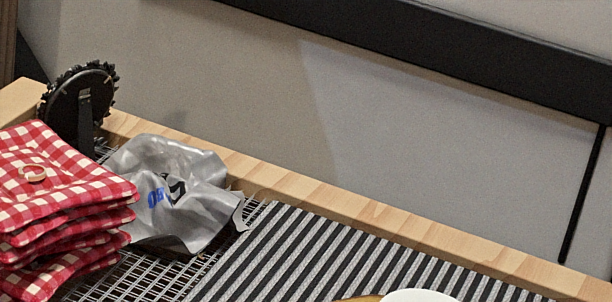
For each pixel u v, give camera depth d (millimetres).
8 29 1370
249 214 1276
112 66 1207
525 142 1396
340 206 1215
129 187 1038
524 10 1338
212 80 1515
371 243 1186
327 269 1134
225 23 1478
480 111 1401
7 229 961
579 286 1163
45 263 1039
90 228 1028
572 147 1378
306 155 1507
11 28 1376
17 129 1095
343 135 1478
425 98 1420
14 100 1289
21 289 996
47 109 1171
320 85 1463
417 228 1204
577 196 1394
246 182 1232
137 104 1569
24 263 992
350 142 1478
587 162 1378
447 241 1192
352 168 1491
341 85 1453
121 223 1046
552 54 1330
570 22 1324
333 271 1133
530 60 1342
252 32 1469
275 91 1489
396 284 1132
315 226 1195
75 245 1048
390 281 1135
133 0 1513
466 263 1175
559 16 1326
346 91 1454
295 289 1098
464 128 1417
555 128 1376
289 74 1473
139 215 1123
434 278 1151
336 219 1210
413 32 1379
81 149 1209
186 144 1197
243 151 1538
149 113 1568
